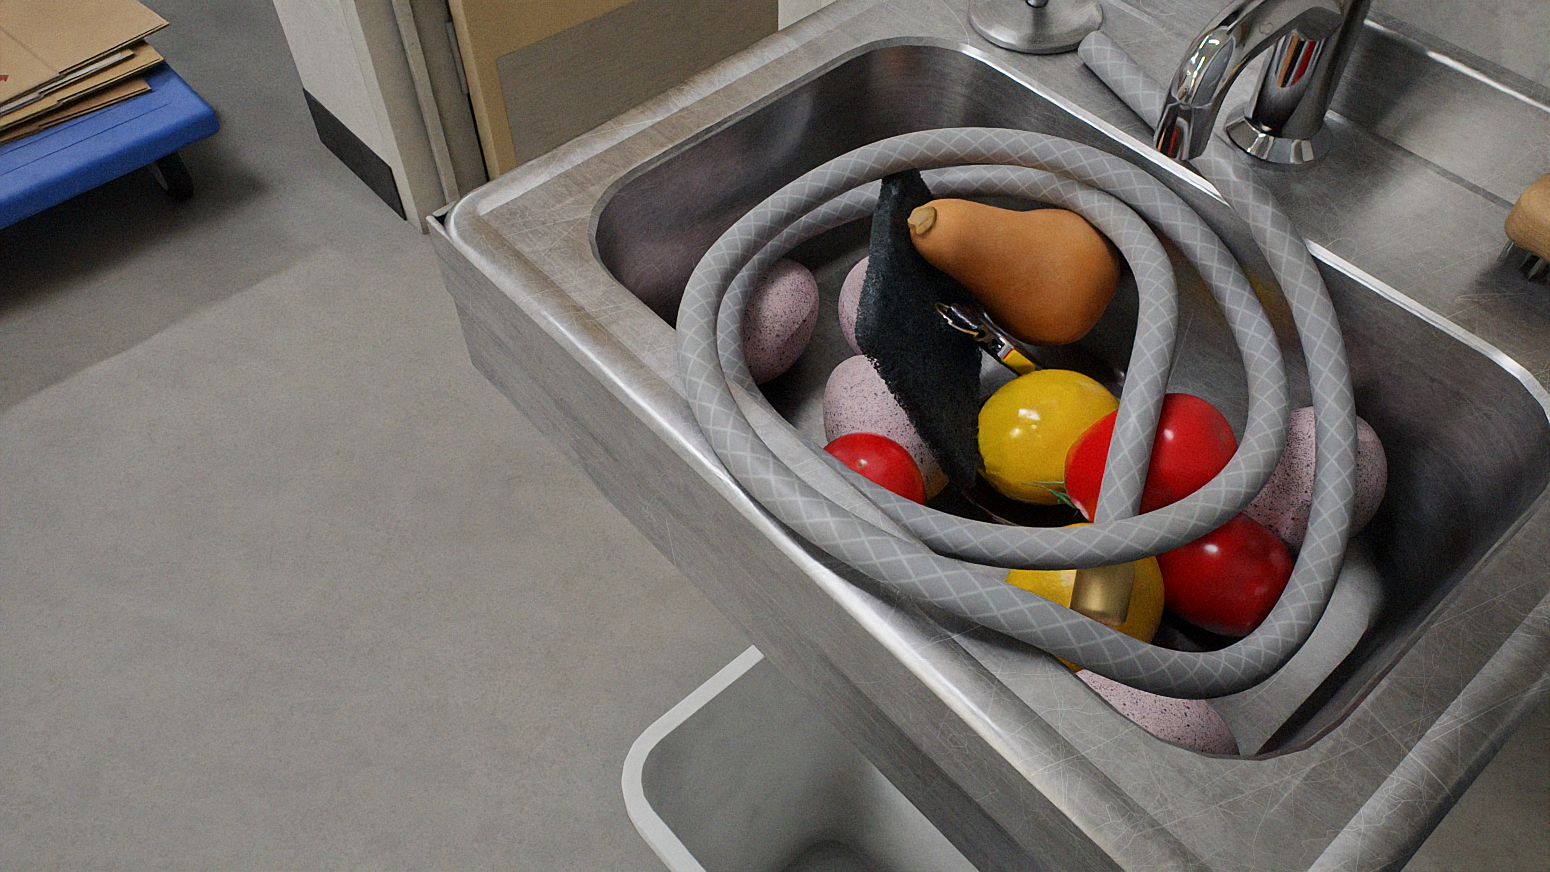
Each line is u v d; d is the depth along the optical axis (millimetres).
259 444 1597
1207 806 379
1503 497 496
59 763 1329
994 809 419
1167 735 465
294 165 1942
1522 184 540
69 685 1386
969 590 402
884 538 412
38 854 1268
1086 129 595
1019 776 391
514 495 1544
